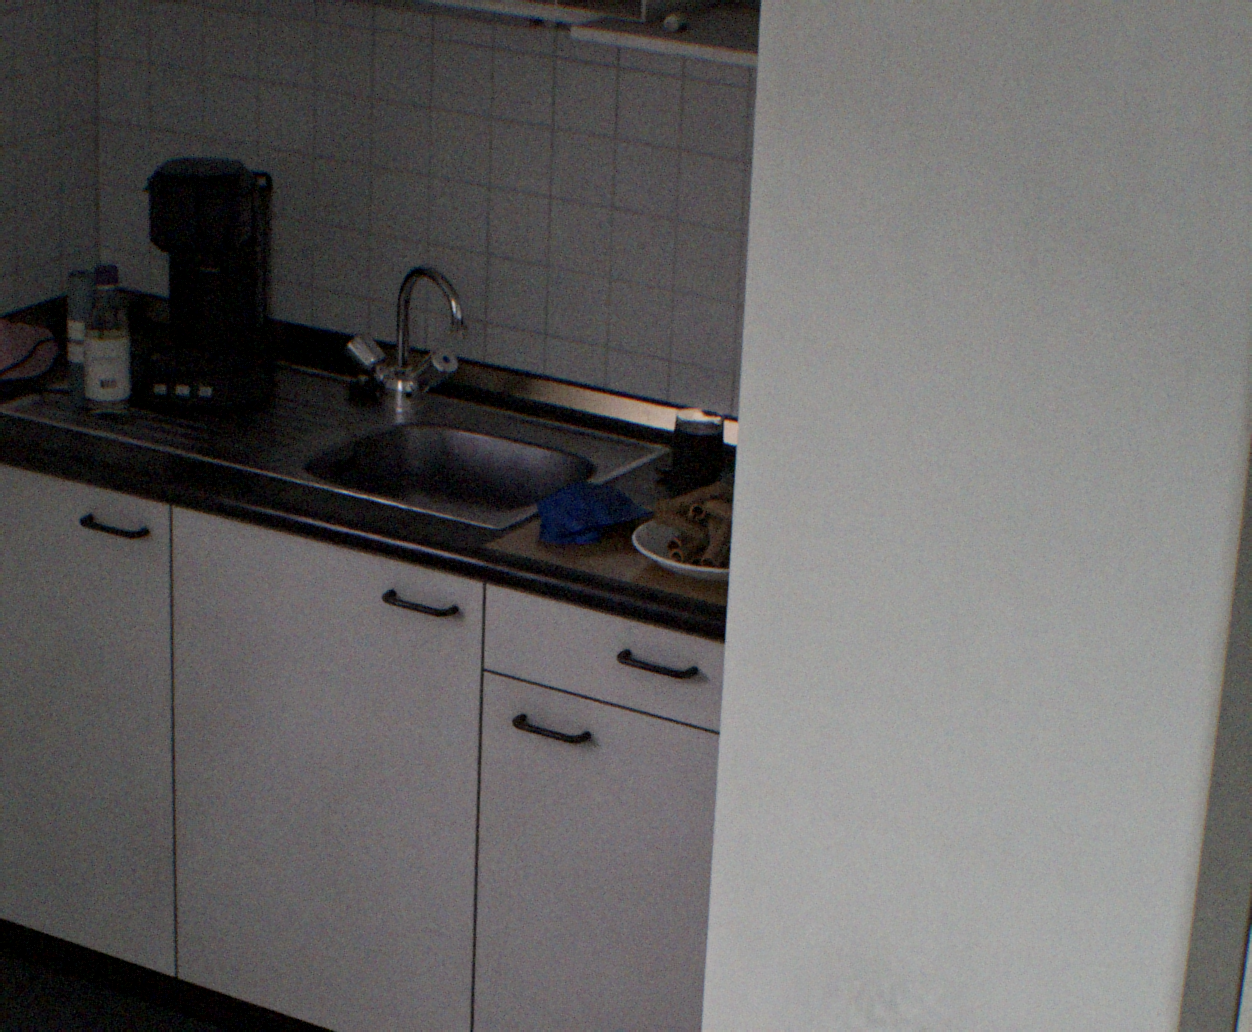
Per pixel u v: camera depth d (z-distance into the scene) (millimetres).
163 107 5027
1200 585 2024
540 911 4451
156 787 4749
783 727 2232
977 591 2112
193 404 4772
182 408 4802
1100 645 2078
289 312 5044
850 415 2114
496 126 4717
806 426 2135
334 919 4656
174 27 4958
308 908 4675
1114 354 1997
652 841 4307
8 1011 4966
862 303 2078
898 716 2179
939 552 2116
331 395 4872
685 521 4256
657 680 4208
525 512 4410
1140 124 1929
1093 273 1984
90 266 5200
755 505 2178
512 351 4850
